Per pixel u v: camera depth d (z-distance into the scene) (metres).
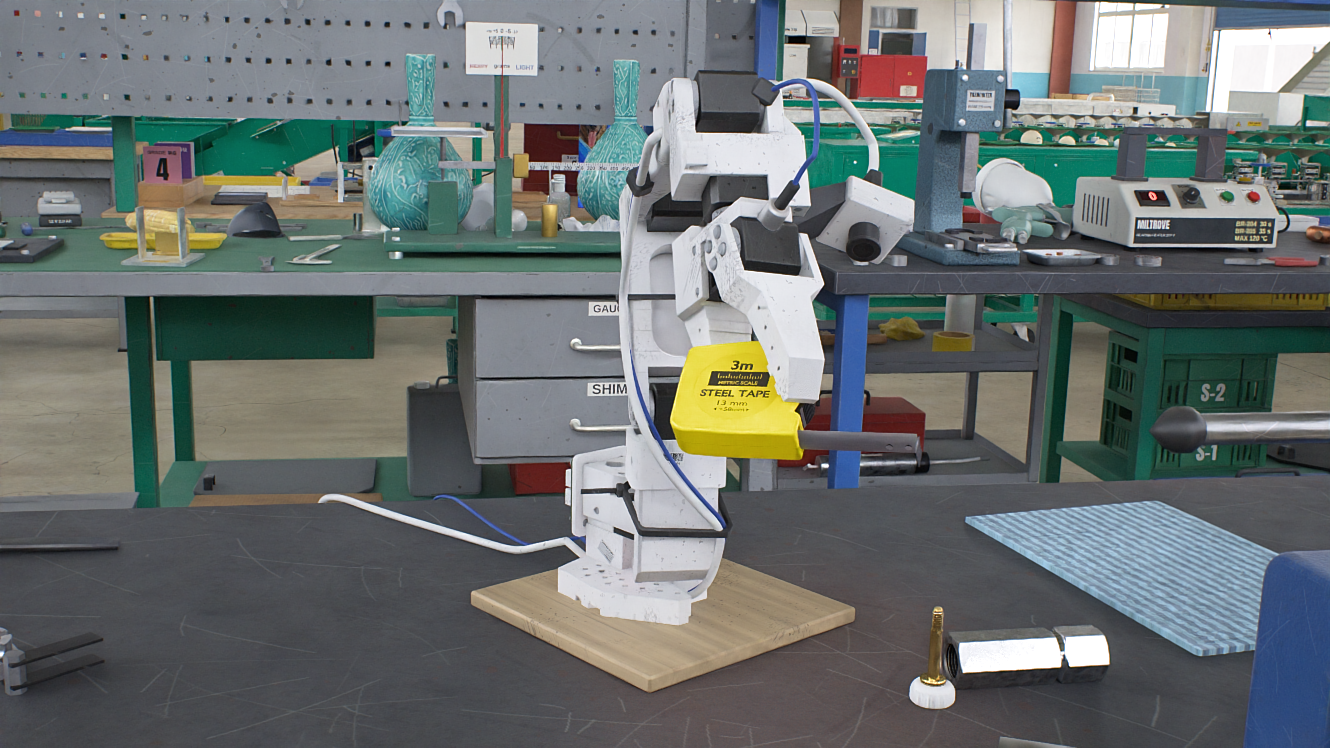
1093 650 0.795
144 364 3.094
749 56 3.172
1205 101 30.056
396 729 0.725
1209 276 2.534
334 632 0.845
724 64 3.166
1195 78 30.607
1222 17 29.436
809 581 0.950
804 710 0.759
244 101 2.870
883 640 0.855
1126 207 2.762
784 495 1.139
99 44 2.799
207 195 3.392
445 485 3.432
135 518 1.040
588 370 2.399
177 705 0.745
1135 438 3.670
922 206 2.708
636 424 0.817
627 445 0.833
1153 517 1.094
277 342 3.190
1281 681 0.559
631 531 0.871
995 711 0.764
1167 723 0.755
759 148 0.675
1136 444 3.665
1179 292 2.530
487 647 0.829
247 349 3.181
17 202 5.687
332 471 3.583
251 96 2.870
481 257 2.458
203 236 2.517
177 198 3.108
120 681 0.771
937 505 1.124
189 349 3.159
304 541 1.001
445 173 2.566
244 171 7.362
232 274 2.234
